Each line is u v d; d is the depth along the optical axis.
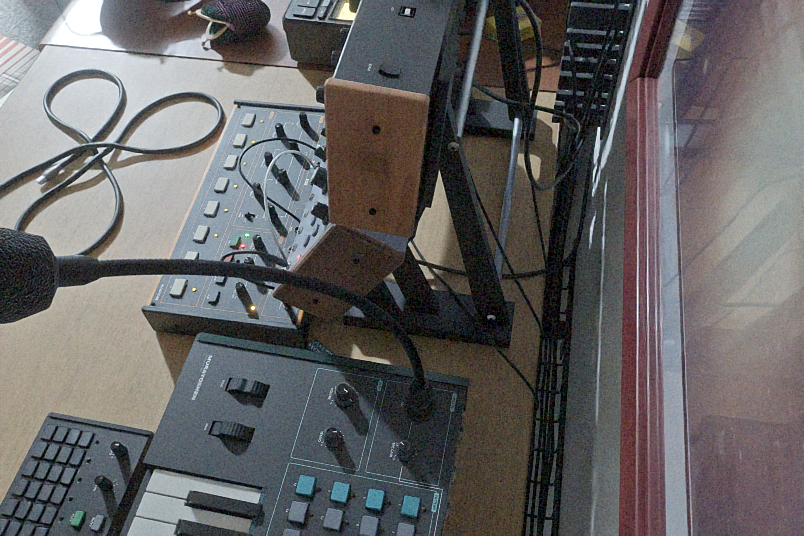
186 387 0.623
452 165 0.565
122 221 0.864
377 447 0.587
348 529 0.550
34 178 0.911
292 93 0.985
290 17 0.960
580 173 1.123
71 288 0.810
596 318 0.715
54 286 0.286
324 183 0.661
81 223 0.865
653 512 0.322
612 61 0.813
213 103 0.973
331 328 0.767
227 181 0.839
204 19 1.088
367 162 0.498
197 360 0.638
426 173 0.552
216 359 0.638
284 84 0.996
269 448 0.589
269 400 0.614
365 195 0.527
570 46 0.797
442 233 0.835
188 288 0.755
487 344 0.743
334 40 0.967
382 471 0.576
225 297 0.747
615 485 0.502
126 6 1.115
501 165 0.893
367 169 0.504
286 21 0.960
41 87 1.012
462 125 0.557
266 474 0.577
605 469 0.551
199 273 0.339
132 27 1.084
